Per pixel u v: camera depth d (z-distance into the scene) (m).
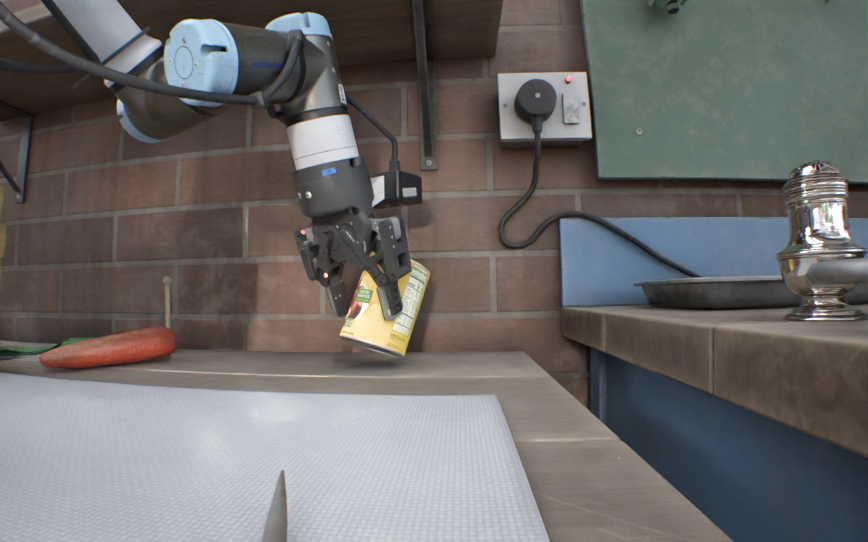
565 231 0.549
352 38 0.526
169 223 0.614
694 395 0.287
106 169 0.630
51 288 0.631
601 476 0.166
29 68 0.230
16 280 0.640
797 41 0.511
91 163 0.633
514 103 0.516
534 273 0.564
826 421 0.128
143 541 0.112
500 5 0.462
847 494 0.146
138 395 0.298
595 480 0.163
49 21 0.416
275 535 0.112
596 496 0.149
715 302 0.345
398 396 0.314
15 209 0.647
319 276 0.462
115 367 0.428
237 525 0.127
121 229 0.622
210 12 0.450
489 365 0.453
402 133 0.588
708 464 0.263
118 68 0.305
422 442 0.211
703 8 0.526
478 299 0.569
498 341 0.565
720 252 0.529
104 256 0.623
